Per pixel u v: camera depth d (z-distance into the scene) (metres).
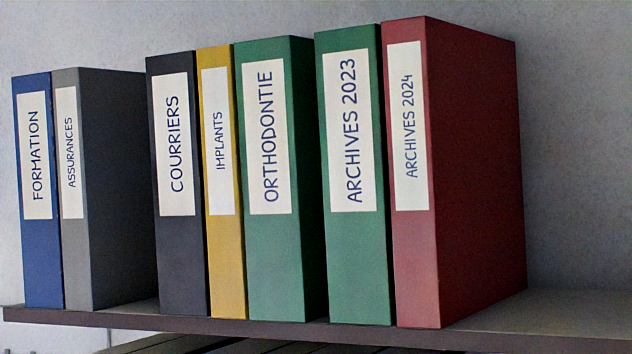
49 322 1.166
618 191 1.077
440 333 0.878
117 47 1.487
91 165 1.128
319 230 0.985
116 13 1.485
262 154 0.971
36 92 1.161
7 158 1.640
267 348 1.144
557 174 1.114
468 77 0.965
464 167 0.944
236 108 0.998
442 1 1.183
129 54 1.474
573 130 1.101
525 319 0.906
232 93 0.993
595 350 0.801
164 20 1.432
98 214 1.135
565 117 1.106
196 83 1.028
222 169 1.005
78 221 1.126
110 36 1.494
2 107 1.641
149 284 1.213
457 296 0.913
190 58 1.026
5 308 1.210
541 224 1.127
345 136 0.925
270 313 0.974
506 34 1.140
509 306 0.989
